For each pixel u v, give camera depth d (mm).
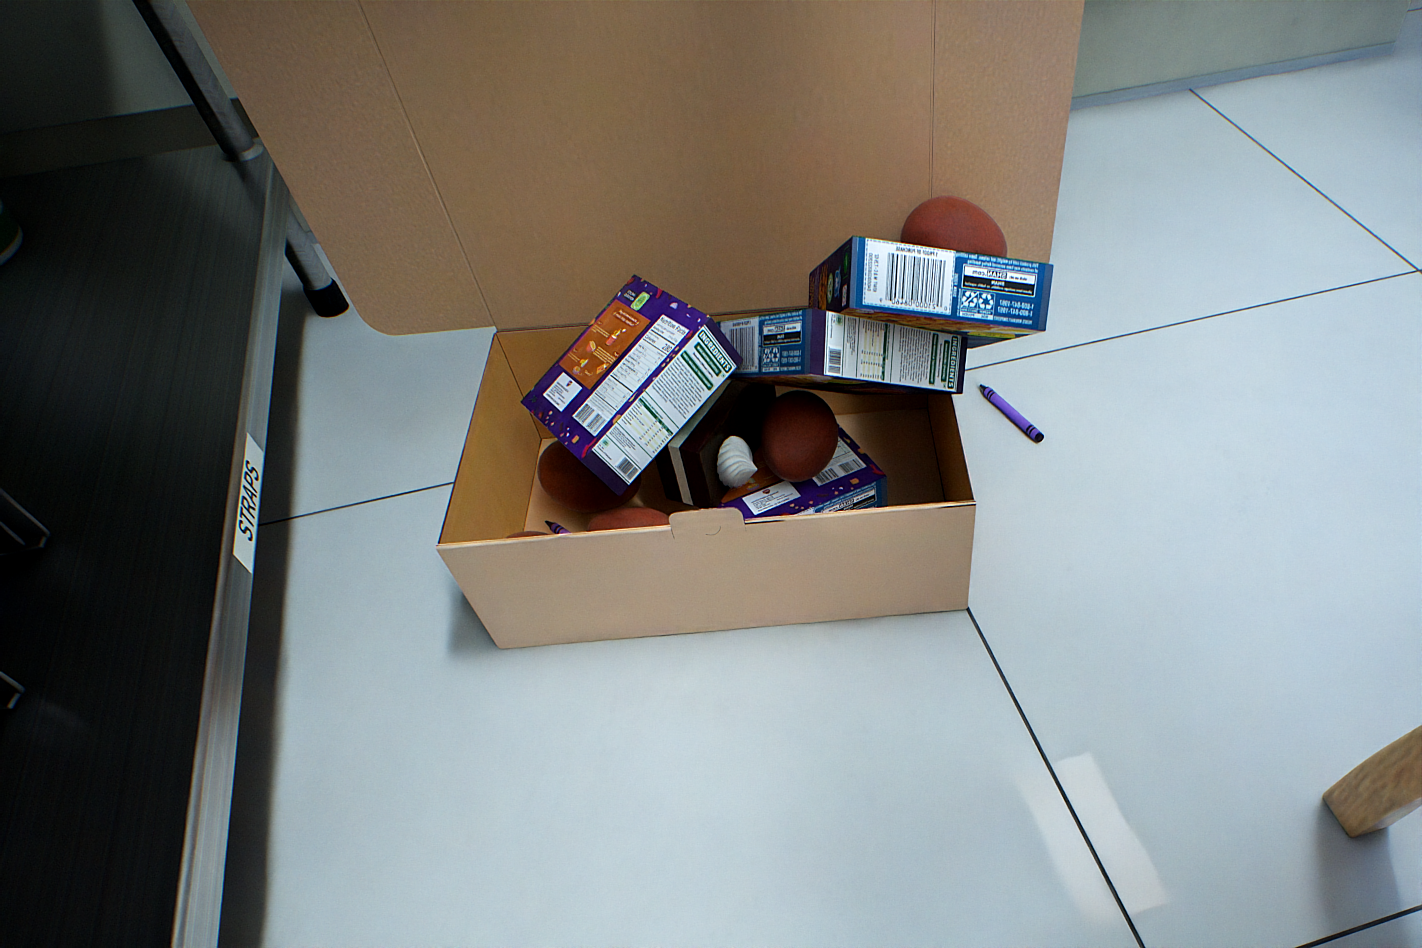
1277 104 1069
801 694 595
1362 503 683
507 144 565
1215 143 1018
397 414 777
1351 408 747
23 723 421
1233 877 514
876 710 586
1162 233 912
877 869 522
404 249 611
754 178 595
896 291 504
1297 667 597
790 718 584
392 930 509
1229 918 500
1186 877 515
